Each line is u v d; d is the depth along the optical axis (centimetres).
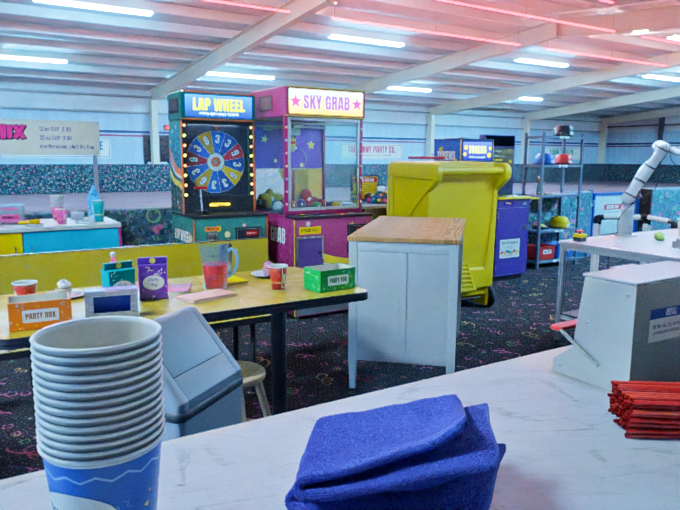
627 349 89.7
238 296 269.3
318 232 510.2
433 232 368.5
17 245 421.8
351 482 54.2
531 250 762.5
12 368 393.5
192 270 349.9
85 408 42.6
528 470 68.9
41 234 428.8
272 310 255.8
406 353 352.8
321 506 55.8
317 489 53.6
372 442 59.8
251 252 367.8
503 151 689.4
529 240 781.5
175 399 174.3
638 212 926.3
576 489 65.0
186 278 307.8
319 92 508.1
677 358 96.1
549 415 83.6
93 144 486.1
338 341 455.6
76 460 43.2
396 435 60.4
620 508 61.5
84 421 42.4
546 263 797.4
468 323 507.3
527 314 537.7
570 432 78.5
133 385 43.8
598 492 64.4
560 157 765.4
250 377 253.9
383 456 54.5
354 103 527.3
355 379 362.5
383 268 348.6
